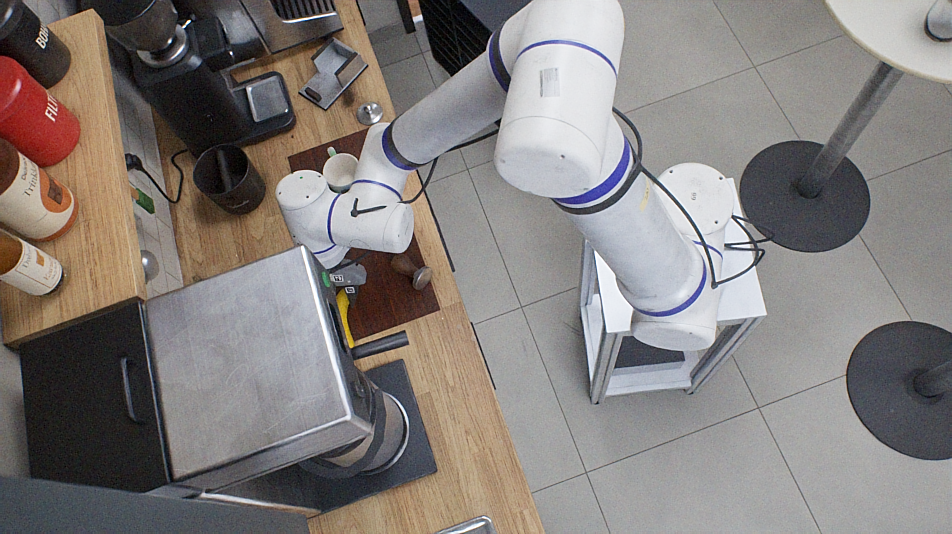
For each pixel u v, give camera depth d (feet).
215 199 5.407
